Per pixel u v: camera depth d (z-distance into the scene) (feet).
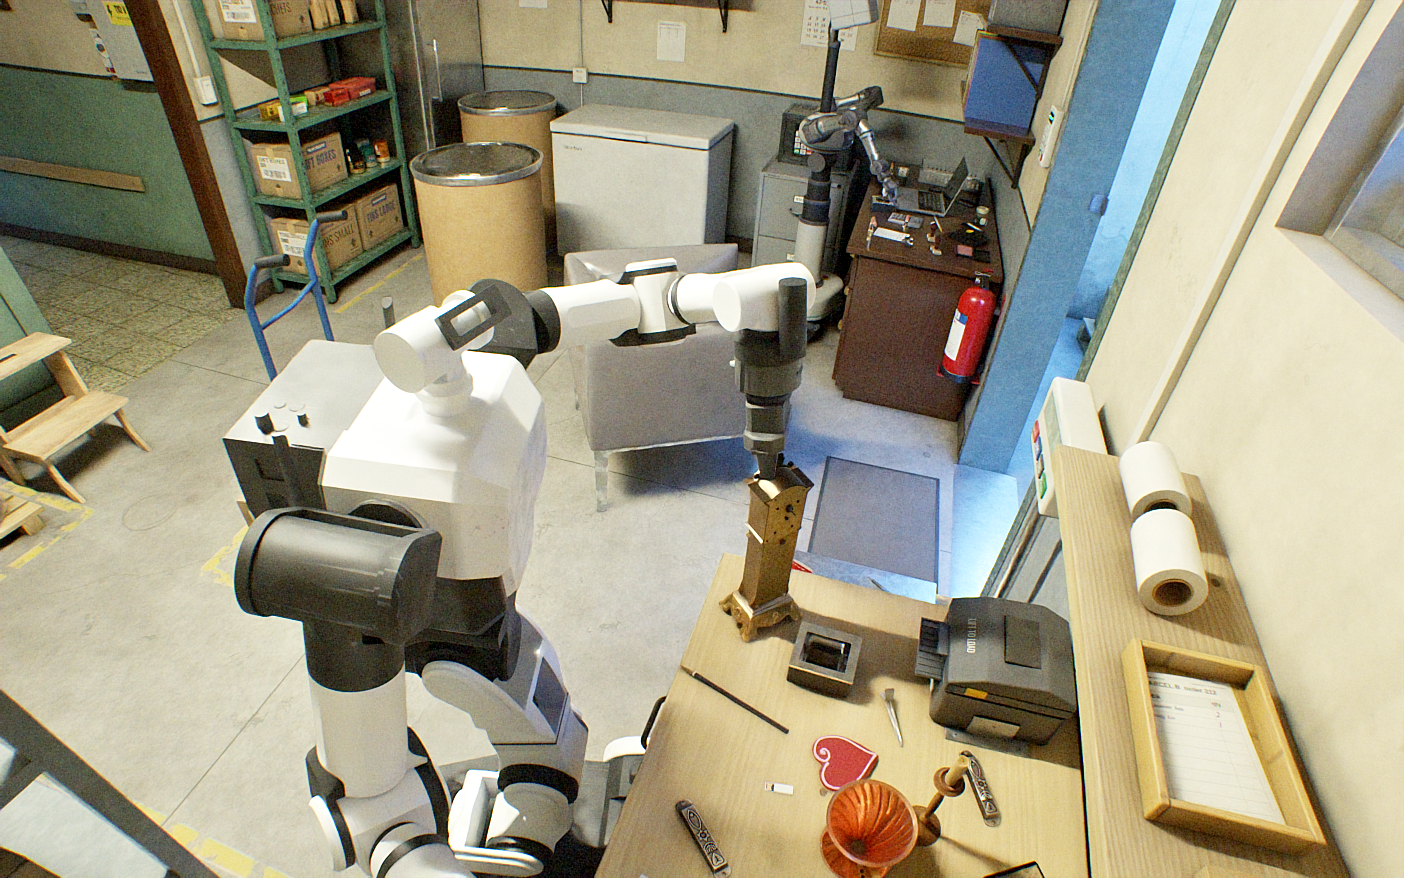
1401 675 1.577
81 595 6.960
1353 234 2.375
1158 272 3.767
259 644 6.721
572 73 13.586
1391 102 2.249
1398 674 1.586
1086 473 2.826
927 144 12.550
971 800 3.090
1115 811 1.702
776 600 3.791
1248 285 2.724
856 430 10.184
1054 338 8.224
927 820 2.917
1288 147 2.545
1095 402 4.477
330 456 2.171
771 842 2.917
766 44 12.296
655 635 7.228
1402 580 1.638
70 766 2.767
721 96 13.098
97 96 11.334
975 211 10.896
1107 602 2.278
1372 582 1.733
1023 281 7.940
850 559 8.188
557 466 9.196
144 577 7.232
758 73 12.652
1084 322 12.635
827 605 3.982
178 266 13.309
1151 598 2.217
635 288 3.497
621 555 8.063
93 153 12.176
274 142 11.201
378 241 13.424
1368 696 1.658
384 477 2.172
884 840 2.811
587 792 5.321
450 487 2.182
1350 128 2.325
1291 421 2.256
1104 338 4.538
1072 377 11.794
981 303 8.653
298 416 2.250
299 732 6.031
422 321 2.159
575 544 8.150
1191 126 3.595
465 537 2.271
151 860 3.519
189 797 5.443
